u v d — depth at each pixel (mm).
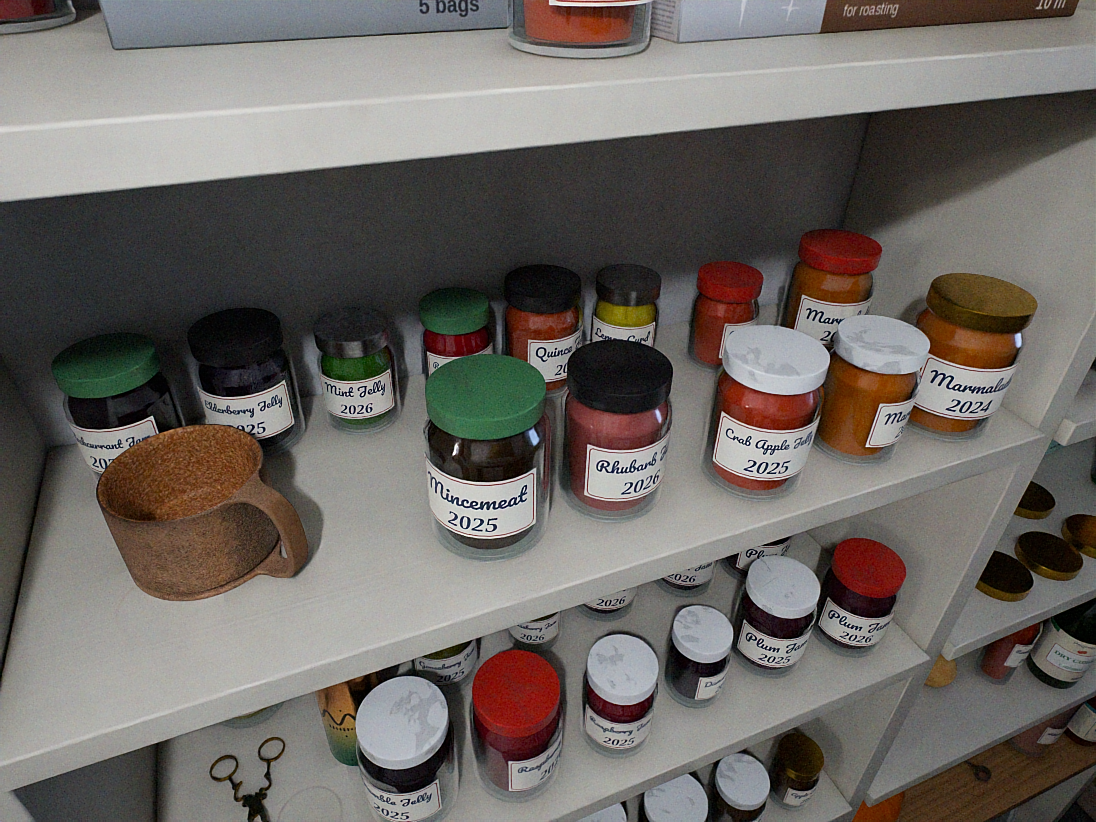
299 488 540
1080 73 399
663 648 787
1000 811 1321
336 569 477
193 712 401
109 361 493
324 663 421
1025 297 557
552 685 618
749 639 739
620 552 493
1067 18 474
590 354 493
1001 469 657
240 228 547
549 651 781
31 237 495
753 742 719
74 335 540
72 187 246
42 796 431
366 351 552
